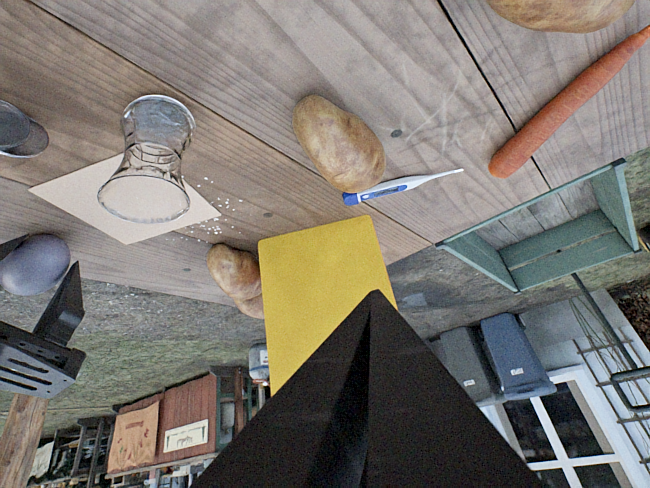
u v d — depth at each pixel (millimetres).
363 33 243
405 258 2516
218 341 3511
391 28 243
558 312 4291
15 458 3172
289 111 290
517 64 284
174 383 4859
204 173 335
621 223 1306
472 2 236
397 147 345
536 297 3981
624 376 1330
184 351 3617
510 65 284
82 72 236
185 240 426
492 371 4369
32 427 3355
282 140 315
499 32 258
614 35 275
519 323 4351
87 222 366
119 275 473
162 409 4749
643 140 398
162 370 4131
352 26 238
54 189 320
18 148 239
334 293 395
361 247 417
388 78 277
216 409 4092
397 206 434
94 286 2171
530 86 306
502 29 256
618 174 912
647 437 3446
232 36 232
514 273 1700
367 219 434
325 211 419
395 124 319
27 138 247
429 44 258
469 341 4401
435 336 4865
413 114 313
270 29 232
